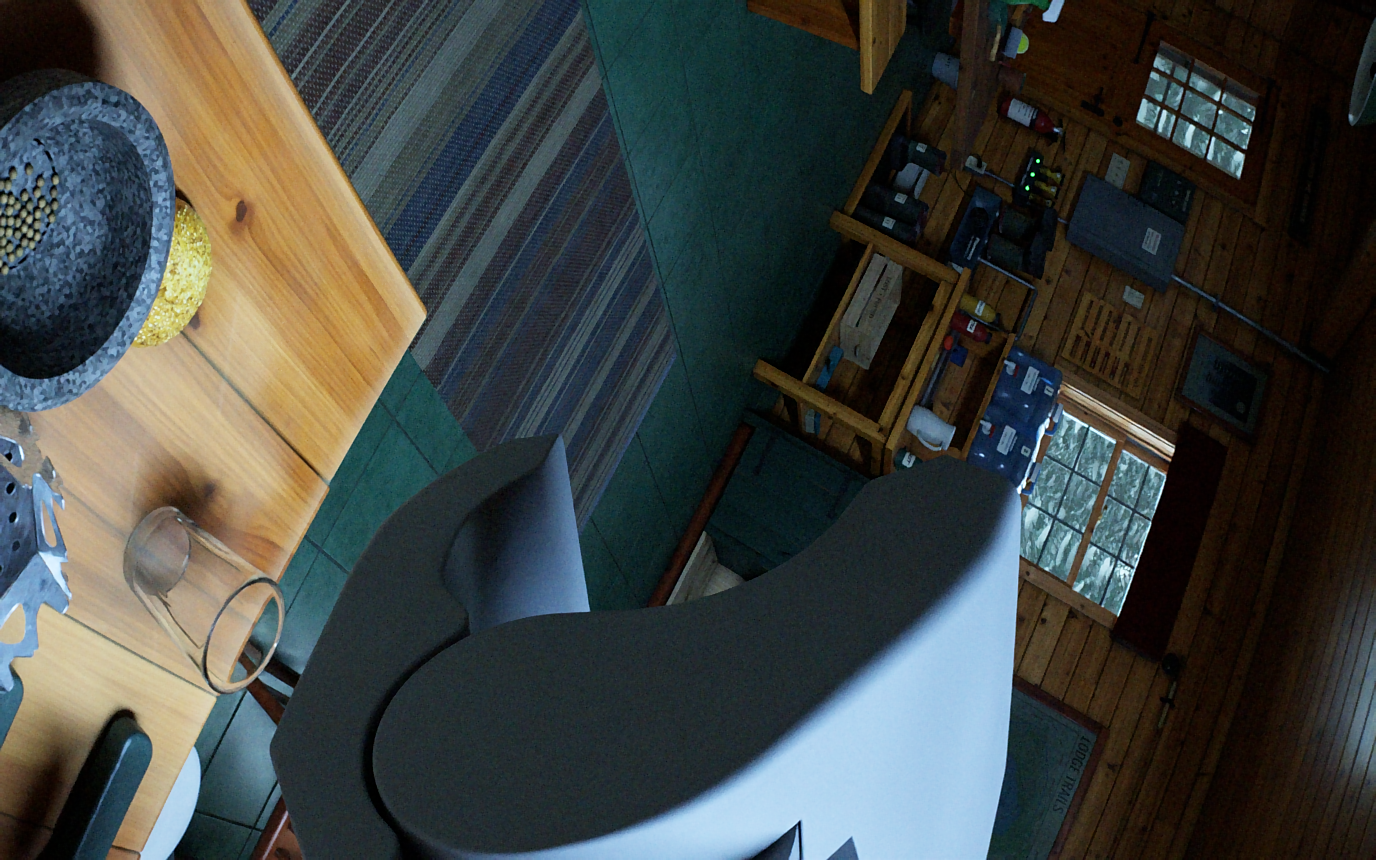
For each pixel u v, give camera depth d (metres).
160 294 0.485
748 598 0.143
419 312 0.767
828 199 4.824
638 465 3.921
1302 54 5.589
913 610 0.136
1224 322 5.083
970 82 2.992
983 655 0.155
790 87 3.843
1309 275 5.090
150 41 0.453
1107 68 5.752
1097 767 4.453
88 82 0.348
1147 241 5.197
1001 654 0.171
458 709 0.130
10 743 0.514
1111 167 5.498
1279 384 4.913
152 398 0.549
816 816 0.126
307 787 0.119
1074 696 4.586
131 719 0.617
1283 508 4.673
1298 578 4.163
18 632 0.500
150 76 0.462
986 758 0.169
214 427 0.607
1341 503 3.864
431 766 0.121
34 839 0.553
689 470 4.484
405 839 0.115
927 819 0.148
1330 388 4.691
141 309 0.418
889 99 5.145
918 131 5.767
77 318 0.414
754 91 3.552
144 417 0.547
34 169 0.395
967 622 0.145
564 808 0.113
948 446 4.597
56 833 0.573
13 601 0.460
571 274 2.886
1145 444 5.017
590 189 2.795
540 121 2.446
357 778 0.120
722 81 3.287
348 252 0.666
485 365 2.658
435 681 0.135
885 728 0.132
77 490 0.515
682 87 3.054
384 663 0.140
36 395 0.376
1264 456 4.801
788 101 3.880
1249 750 3.913
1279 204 5.266
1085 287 5.279
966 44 2.873
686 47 2.974
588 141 2.685
